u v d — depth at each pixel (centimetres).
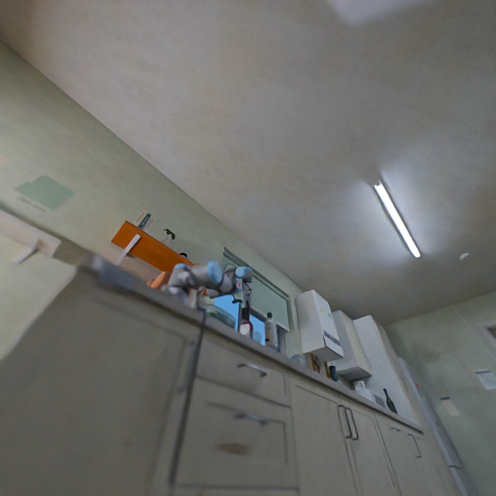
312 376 104.6
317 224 229.4
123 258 124.3
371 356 262.7
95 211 127.0
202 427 56.5
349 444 102.4
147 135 175.0
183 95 155.6
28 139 118.8
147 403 50.1
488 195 199.7
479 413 248.6
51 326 44.2
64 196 117.7
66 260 102.8
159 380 54.5
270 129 168.7
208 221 213.1
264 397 77.3
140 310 59.6
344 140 172.1
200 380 62.4
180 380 58.1
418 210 213.2
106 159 154.1
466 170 184.8
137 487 41.9
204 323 68.9
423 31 129.3
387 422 149.3
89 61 144.6
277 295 253.8
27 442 35.0
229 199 212.7
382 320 358.4
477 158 177.8
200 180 200.1
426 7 122.8
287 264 273.8
